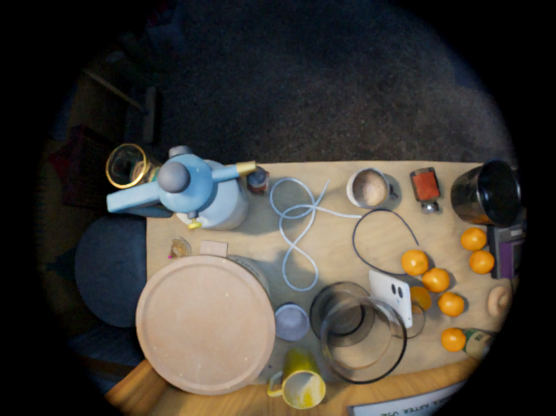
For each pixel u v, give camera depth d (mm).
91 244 769
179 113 1445
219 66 1472
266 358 313
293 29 1493
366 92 1446
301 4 1514
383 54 1472
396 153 1412
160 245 517
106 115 1244
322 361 493
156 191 292
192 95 1456
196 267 327
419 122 1427
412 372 488
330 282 508
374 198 499
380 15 1504
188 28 1505
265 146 1422
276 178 528
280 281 509
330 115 1435
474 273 505
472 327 494
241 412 397
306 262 512
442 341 469
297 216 514
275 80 1459
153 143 1383
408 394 410
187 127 1438
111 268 740
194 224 294
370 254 512
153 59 1371
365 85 1451
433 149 1412
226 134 1431
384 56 1470
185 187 268
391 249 512
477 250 509
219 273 326
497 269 473
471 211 446
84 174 1092
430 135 1419
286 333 458
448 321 496
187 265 324
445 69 1465
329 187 525
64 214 958
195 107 1448
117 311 751
